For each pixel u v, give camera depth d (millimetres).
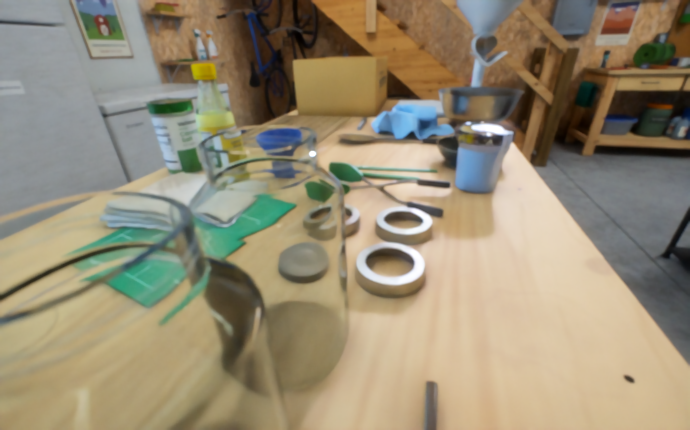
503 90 969
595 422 198
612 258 1735
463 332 263
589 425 196
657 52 2924
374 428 198
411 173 601
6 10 1156
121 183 1658
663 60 3045
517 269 335
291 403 213
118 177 1639
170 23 2785
